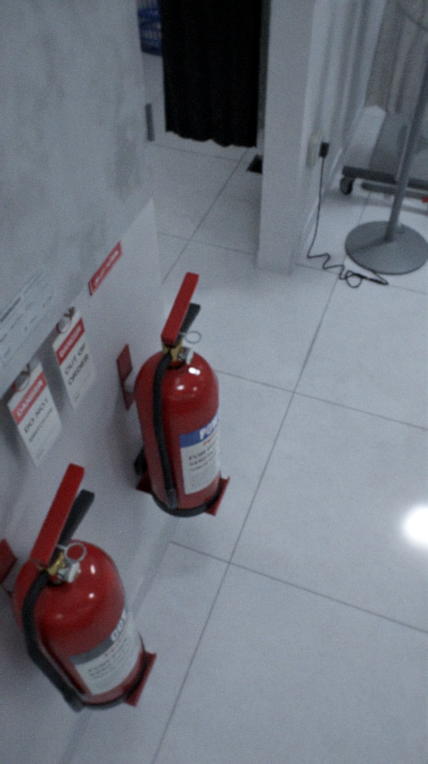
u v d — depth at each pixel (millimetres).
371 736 1401
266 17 2178
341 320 2236
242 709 1440
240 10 2034
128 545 1387
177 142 3020
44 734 1202
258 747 1391
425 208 2654
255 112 2297
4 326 522
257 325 2226
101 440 1079
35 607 790
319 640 1535
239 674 1488
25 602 740
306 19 1703
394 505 1766
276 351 2145
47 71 486
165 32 2175
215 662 1506
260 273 2403
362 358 2119
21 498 864
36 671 1080
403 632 1544
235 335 2196
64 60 503
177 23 2150
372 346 2154
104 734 1411
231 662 1505
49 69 487
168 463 1102
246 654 1516
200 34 2143
